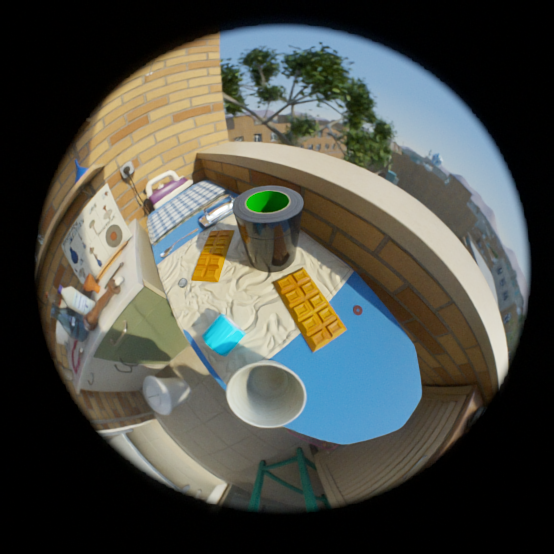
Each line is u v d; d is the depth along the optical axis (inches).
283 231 7.65
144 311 14.53
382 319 9.10
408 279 9.25
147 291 13.82
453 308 5.86
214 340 6.69
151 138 10.42
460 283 4.52
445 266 5.36
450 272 5.11
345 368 7.46
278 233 7.64
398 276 10.14
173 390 20.62
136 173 13.01
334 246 14.38
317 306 9.47
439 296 6.98
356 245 12.04
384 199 8.26
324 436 4.61
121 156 7.74
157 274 18.01
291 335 8.80
